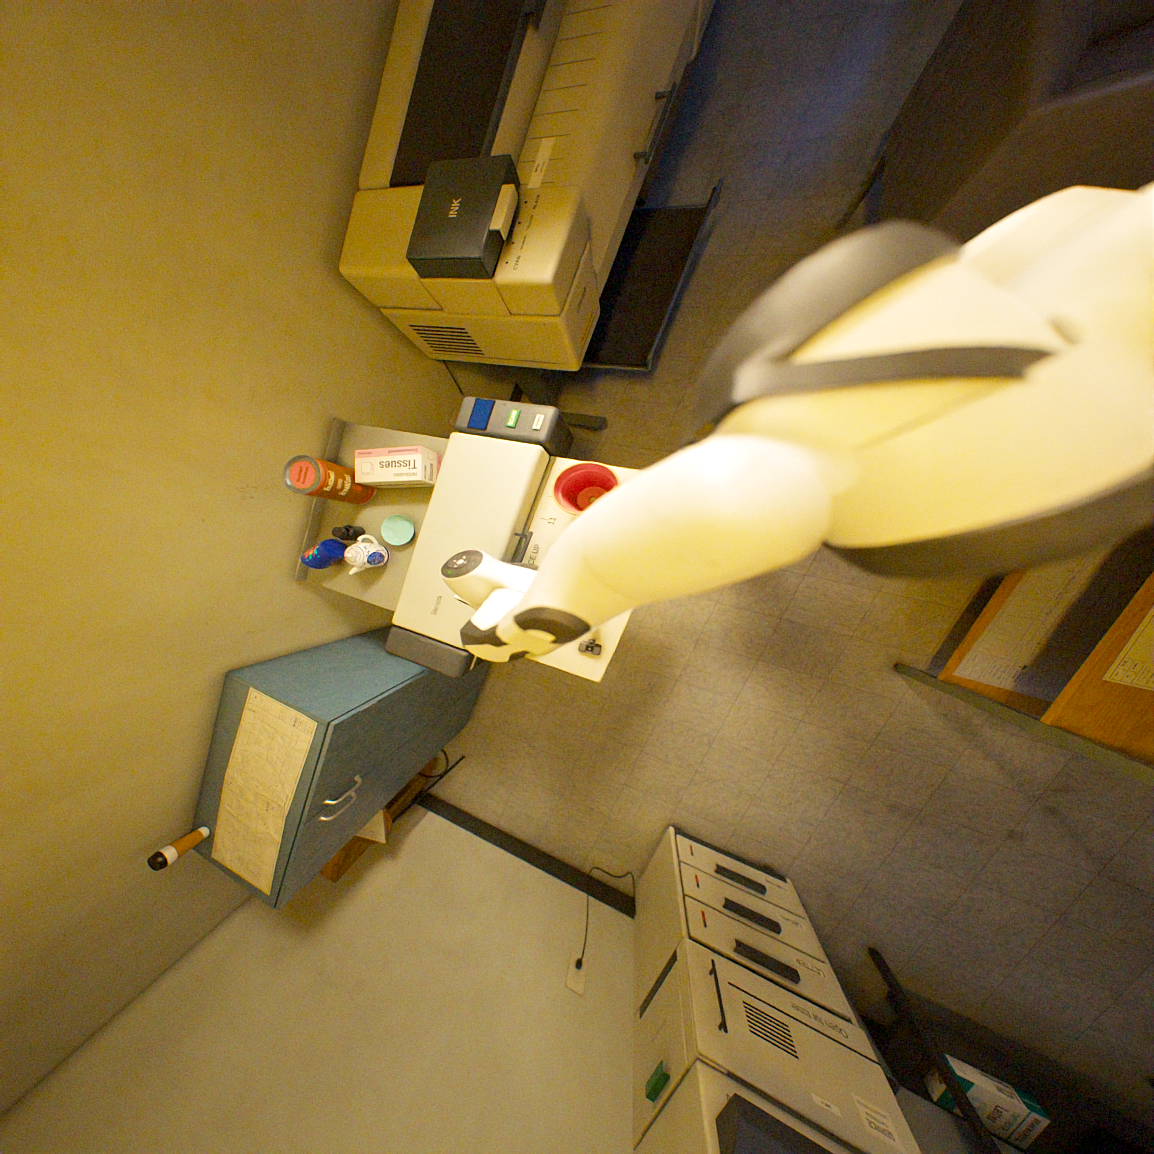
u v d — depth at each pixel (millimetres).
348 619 1213
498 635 270
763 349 128
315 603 1051
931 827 1313
